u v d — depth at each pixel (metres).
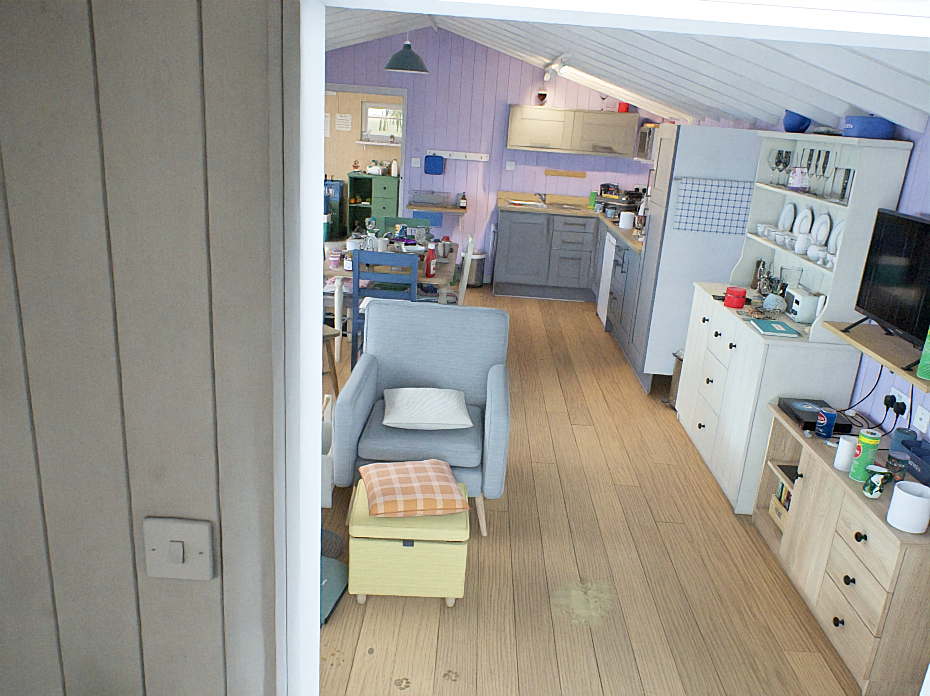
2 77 0.799
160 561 0.970
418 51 7.390
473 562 3.098
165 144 0.818
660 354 5.069
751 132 4.619
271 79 0.783
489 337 3.632
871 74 2.606
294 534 0.951
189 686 1.042
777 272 4.352
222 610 1.005
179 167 0.825
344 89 7.498
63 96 0.804
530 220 7.291
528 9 0.775
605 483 3.853
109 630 1.015
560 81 7.454
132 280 0.865
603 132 7.303
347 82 7.489
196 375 0.900
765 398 3.463
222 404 0.911
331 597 2.736
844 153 3.650
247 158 0.822
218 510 0.958
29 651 1.029
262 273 0.861
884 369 3.212
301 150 0.810
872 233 3.103
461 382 3.666
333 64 7.439
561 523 3.445
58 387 0.907
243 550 0.974
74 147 0.820
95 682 1.043
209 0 0.773
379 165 10.111
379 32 6.682
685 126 4.614
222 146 0.818
